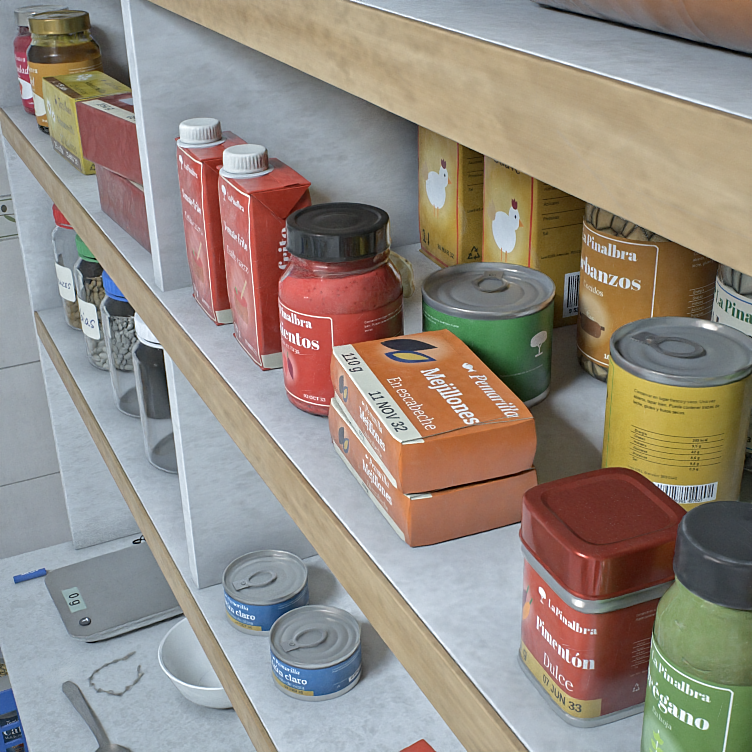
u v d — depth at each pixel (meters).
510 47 0.317
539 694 0.429
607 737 0.408
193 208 0.732
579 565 0.382
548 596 0.407
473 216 0.787
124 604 1.456
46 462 2.280
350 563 0.526
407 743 0.762
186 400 0.845
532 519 0.405
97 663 1.401
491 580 0.493
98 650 1.423
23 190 1.386
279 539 0.934
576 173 0.293
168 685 1.362
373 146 0.829
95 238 0.940
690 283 0.613
